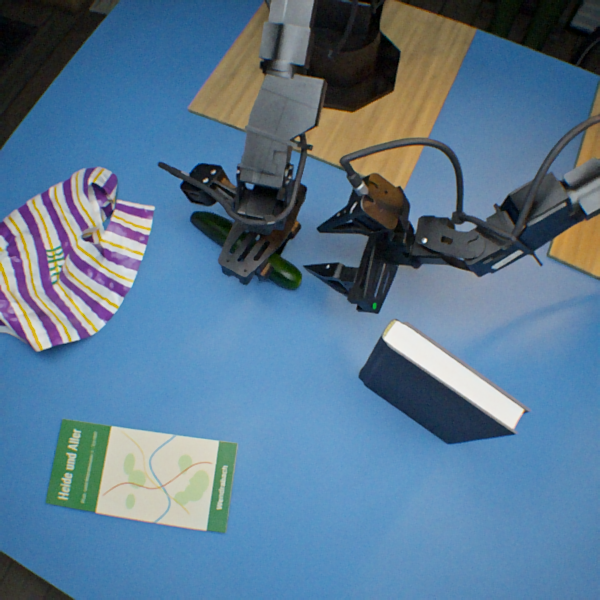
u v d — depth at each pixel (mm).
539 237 449
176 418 639
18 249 676
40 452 630
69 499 603
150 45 834
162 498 602
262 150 464
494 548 579
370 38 707
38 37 2021
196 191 557
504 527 586
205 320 678
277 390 647
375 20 718
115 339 674
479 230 469
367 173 729
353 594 570
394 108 764
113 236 693
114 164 760
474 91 783
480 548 580
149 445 622
